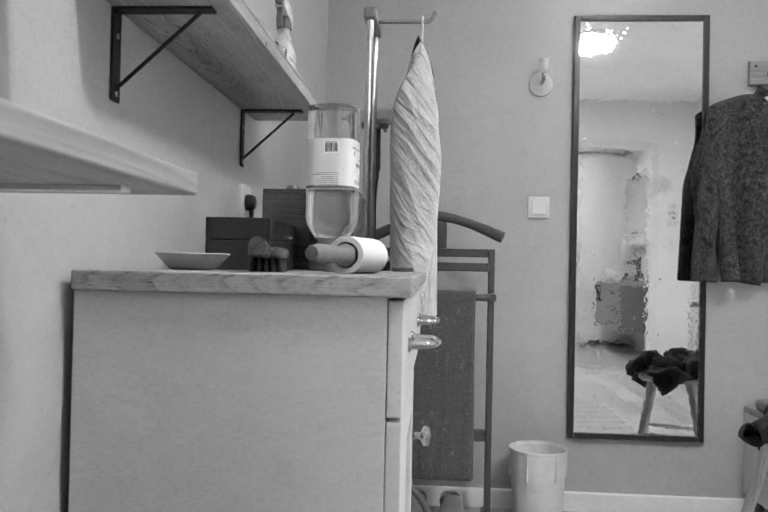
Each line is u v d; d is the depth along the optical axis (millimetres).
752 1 2794
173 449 885
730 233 2652
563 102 2837
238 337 881
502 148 2851
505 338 2839
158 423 886
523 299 2836
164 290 878
